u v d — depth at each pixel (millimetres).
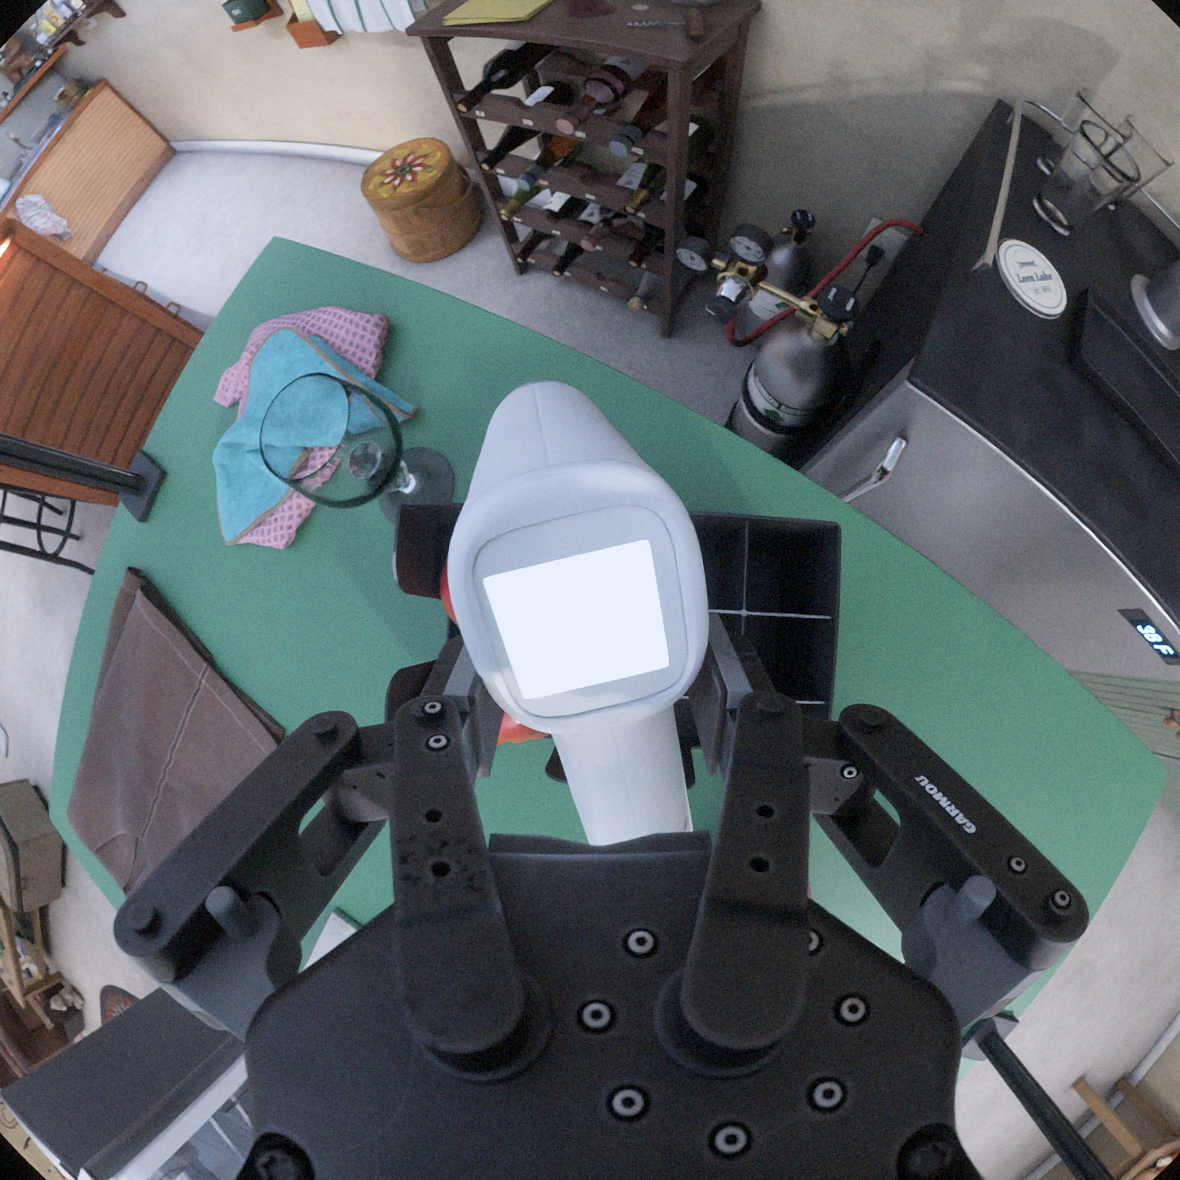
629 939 52
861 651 353
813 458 721
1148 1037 924
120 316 965
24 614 1528
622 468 90
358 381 371
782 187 883
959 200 453
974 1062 311
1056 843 324
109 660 399
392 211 1143
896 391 419
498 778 371
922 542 674
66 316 789
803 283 978
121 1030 773
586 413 114
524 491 88
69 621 1479
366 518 390
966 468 446
